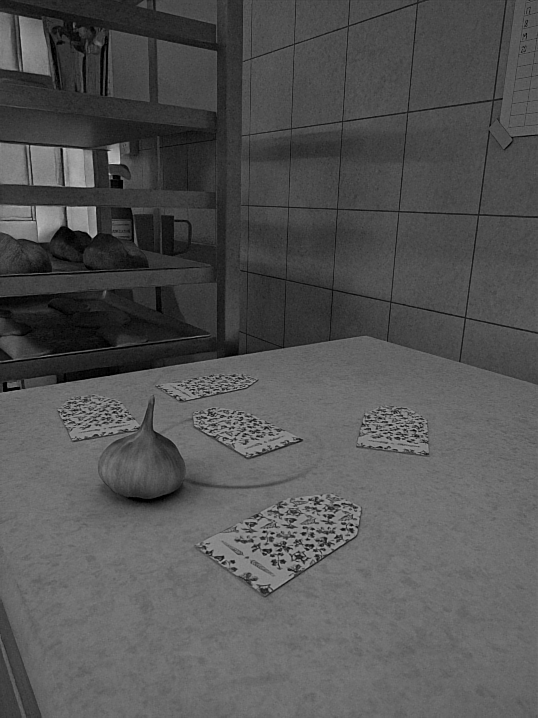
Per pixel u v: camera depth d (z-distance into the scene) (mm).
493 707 230
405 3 840
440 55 803
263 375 660
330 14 969
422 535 349
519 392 626
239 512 368
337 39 963
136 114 659
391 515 370
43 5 577
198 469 426
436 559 325
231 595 291
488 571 316
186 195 721
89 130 786
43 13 596
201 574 306
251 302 1303
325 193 1043
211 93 1260
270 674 243
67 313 988
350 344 818
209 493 391
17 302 1062
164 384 614
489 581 307
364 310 1003
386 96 894
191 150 1434
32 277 636
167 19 653
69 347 781
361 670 246
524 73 707
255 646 258
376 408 560
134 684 236
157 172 920
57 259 953
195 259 1457
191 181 1457
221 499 384
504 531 355
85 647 254
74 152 2497
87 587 294
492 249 779
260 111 1172
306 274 1123
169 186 1564
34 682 243
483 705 231
